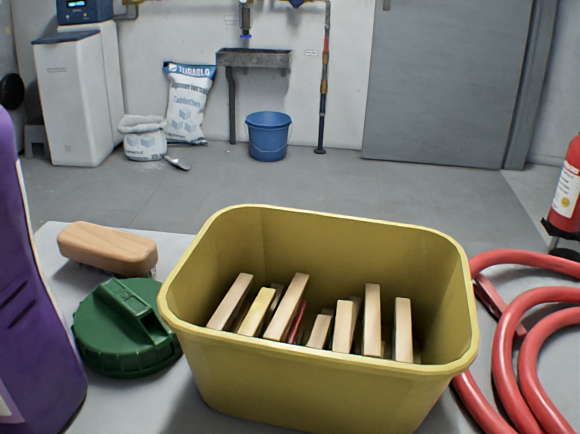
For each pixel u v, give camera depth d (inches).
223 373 9.27
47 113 98.75
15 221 7.59
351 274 12.73
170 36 107.12
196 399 10.87
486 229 85.25
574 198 63.03
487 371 11.66
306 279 12.34
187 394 10.98
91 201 90.81
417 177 104.19
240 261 13.06
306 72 108.35
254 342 8.21
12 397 8.11
